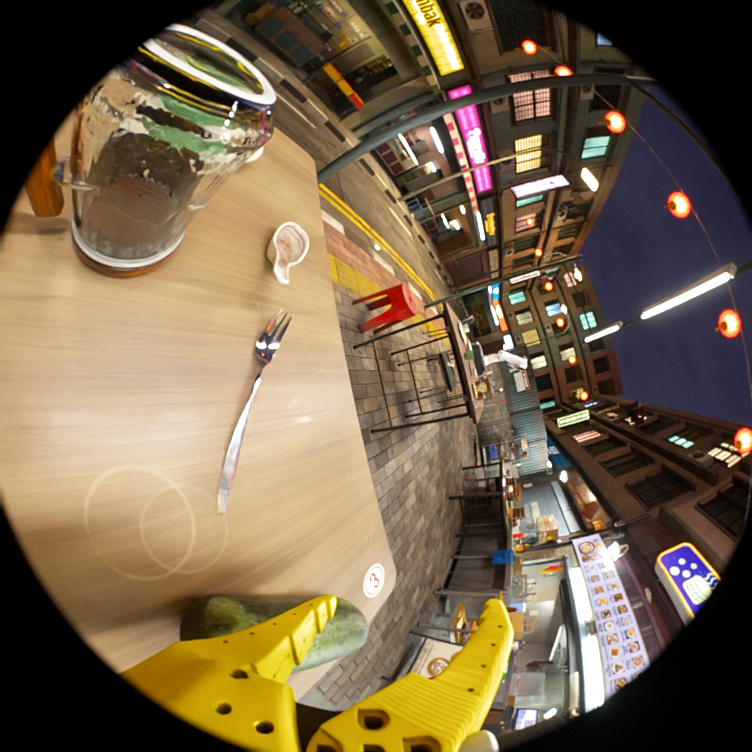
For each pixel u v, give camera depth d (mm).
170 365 101
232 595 79
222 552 90
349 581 162
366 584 176
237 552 98
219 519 99
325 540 162
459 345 1277
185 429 101
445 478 2814
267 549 116
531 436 5801
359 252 2275
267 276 187
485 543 2449
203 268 129
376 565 200
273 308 187
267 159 207
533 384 5835
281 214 219
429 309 4596
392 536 1445
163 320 100
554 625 2279
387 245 3297
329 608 61
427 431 2623
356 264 2123
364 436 1524
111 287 67
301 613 50
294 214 241
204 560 78
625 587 1129
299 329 211
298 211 250
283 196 227
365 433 1543
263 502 130
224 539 96
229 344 142
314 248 264
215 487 105
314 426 197
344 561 169
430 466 2437
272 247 177
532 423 5796
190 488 92
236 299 154
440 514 2369
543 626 2521
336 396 235
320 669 83
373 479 1467
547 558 2911
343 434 228
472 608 1540
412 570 1519
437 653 878
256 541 113
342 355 263
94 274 56
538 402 5724
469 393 1218
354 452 235
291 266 200
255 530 116
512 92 533
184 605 52
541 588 2909
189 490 91
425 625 1248
